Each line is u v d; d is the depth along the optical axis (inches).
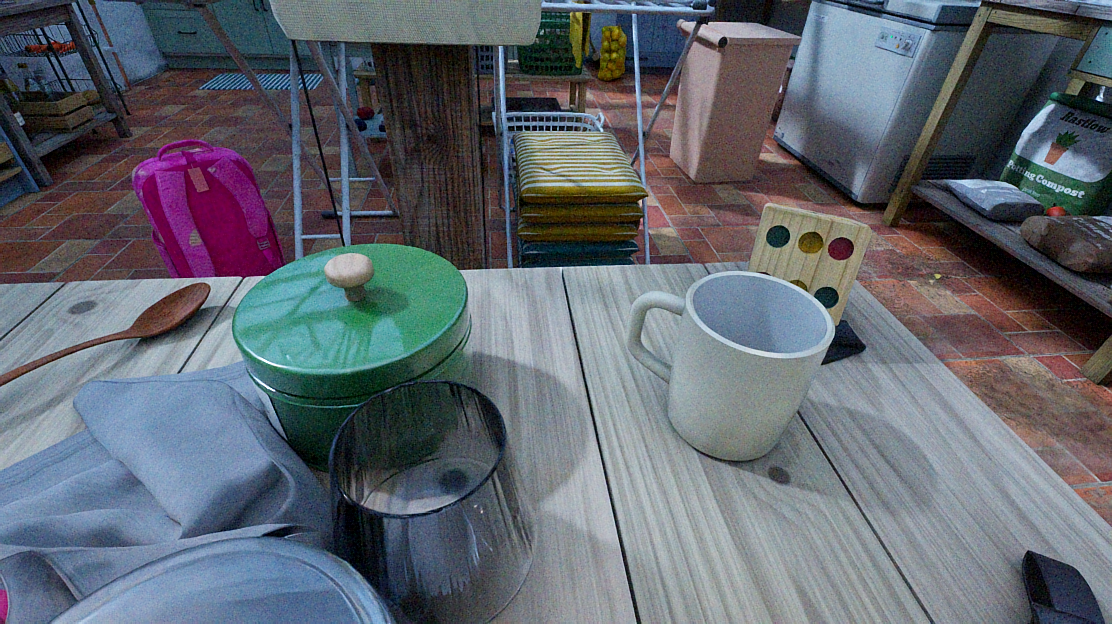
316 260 12.98
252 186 62.91
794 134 114.83
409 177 28.28
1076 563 10.87
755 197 98.88
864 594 10.17
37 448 12.05
